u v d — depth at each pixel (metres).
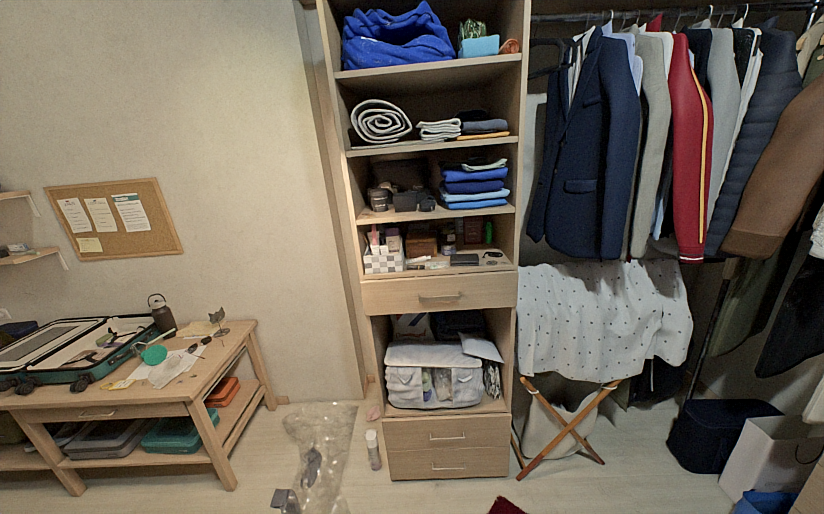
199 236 1.737
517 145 1.015
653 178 0.997
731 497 1.414
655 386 1.741
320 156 1.572
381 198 1.174
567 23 1.481
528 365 1.349
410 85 1.186
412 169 1.400
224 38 1.388
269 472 1.720
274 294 1.863
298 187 1.625
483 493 1.527
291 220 1.691
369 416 1.980
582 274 1.388
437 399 1.502
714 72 0.955
